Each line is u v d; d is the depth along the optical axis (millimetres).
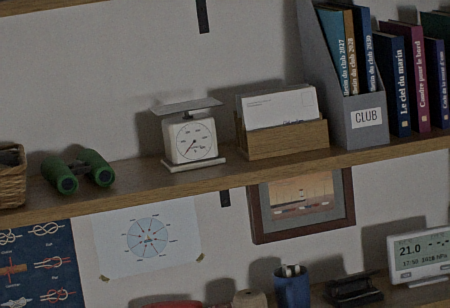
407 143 2029
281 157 2040
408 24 2107
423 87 2074
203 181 1941
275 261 2329
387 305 2176
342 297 2214
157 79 2174
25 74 2103
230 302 2269
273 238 2291
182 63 2179
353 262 2378
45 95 2122
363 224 2363
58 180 1937
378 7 2260
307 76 2207
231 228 2285
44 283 2206
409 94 2112
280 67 2234
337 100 2035
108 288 2245
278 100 2064
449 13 2132
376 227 2373
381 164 2342
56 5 1804
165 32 2156
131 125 2181
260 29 2205
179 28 2162
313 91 2079
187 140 2024
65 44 2110
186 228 2259
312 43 2131
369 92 2039
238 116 2101
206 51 2186
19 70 2098
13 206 1899
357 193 2343
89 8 2106
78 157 2074
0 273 2178
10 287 2190
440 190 2394
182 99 2196
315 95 2080
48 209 1879
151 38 2152
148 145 2199
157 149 2206
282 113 2068
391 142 2050
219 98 2215
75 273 2219
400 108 2063
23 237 2174
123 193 1916
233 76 2213
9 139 2123
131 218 2223
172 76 2180
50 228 2184
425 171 2374
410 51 2066
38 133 2136
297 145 2057
